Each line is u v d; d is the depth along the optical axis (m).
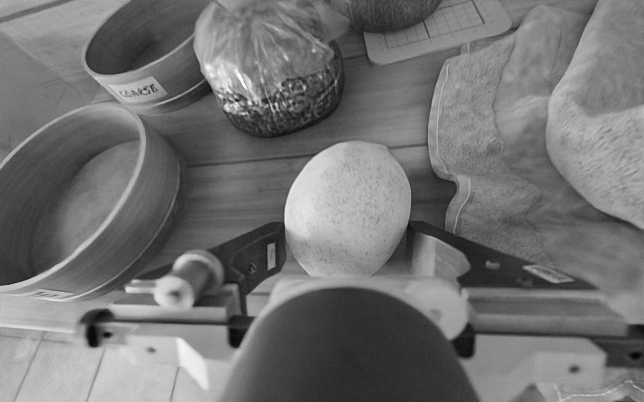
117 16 0.358
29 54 0.466
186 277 0.083
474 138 0.202
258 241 0.144
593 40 0.181
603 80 0.159
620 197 0.130
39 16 0.492
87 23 0.497
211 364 0.073
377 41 0.286
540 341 0.075
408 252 0.162
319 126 0.259
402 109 0.244
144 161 0.217
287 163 0.249
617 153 0.130
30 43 0.542
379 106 0.252
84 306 0.237
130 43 0.381
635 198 0.125
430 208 0.199
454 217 0.185
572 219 0.169
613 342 0.075
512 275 0.096
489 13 0.264
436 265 0.136
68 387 1.174
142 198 0.214
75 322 0.232
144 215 0.218
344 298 0.058
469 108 0.220
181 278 0.082
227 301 0.091
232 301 0.093
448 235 0.138
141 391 1.092
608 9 0.203
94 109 0.270
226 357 0.073
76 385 1.169
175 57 0.278
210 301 0.091
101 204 0.280
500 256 0.111
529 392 0.079
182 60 0.284
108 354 1.195
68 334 1.288
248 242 0.138
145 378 1.110
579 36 0.221
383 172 0.148
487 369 0.067
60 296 0.217
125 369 1.147
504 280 0.093
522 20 0.237
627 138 0.127
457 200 0.174
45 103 0.484
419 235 0.144
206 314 0.088
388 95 0.255
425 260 0.143
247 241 0.140
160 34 0.401
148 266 0.238
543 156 0.191
